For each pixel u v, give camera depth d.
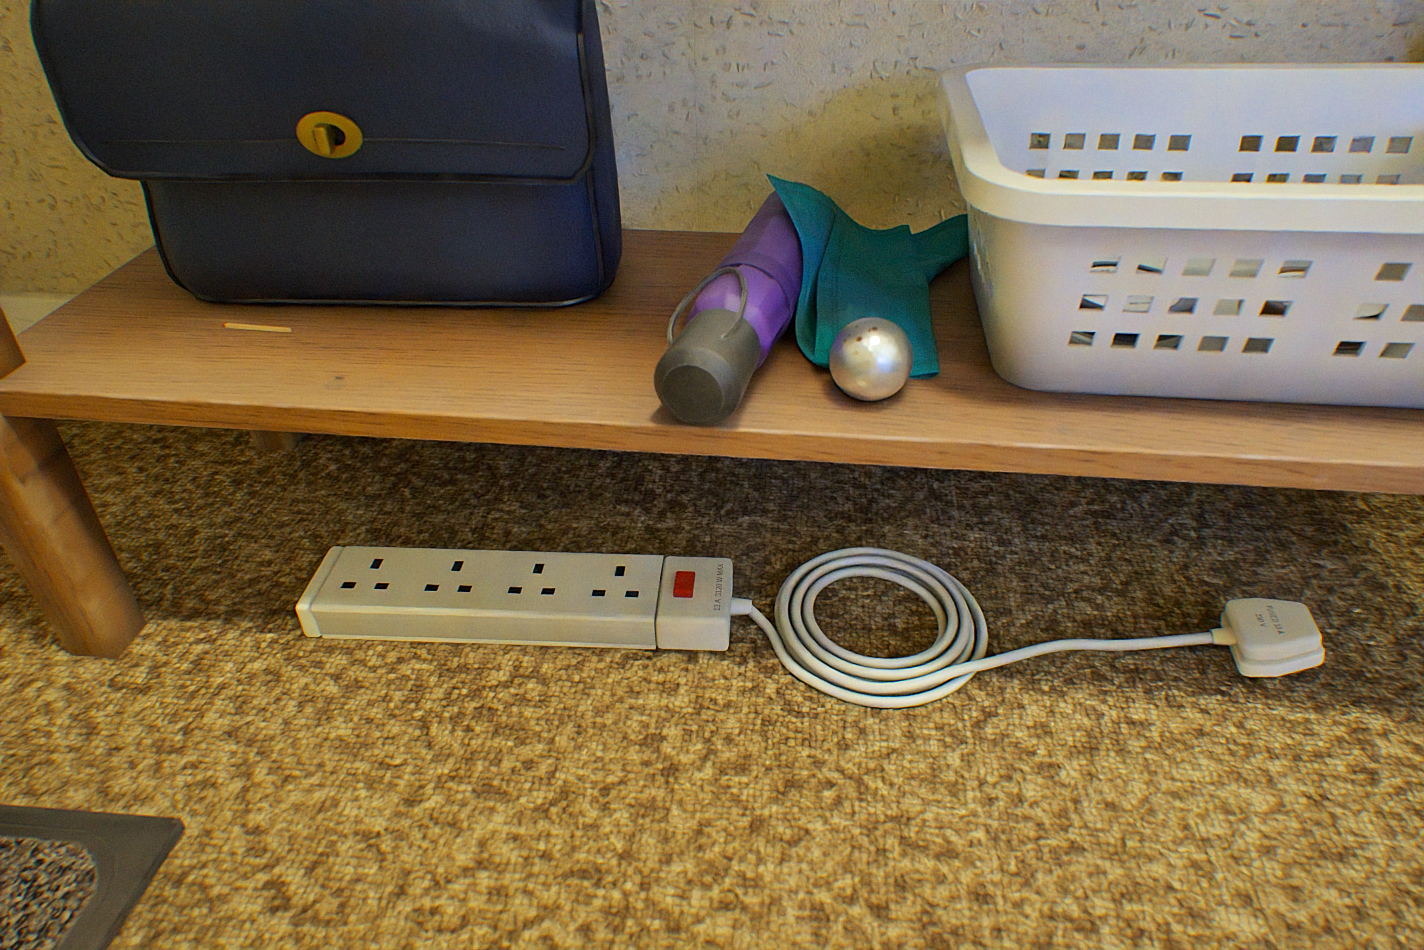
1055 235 0.440
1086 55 0.648
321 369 0.535
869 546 0.716
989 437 0.474
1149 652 0.628
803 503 0.759
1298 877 0.501
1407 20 0.618
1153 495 0.764
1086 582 0.682
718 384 0.453
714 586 0.638
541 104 0.500
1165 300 0.458
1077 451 0.468
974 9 0.639
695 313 0.503
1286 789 0.543
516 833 0.523
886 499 0.763
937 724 0.581
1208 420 0.485
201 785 0.551
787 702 0.595
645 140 0.713
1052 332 0.478
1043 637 0.639
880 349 0.475
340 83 0.498
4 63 0.735
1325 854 0.511
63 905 0.485
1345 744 0.568
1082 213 0.416
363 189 0.546
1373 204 0.401
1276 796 0.540
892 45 0.657
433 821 0.530
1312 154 0.587
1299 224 0.409
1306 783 0.547
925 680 0.591
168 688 0.610
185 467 0.807
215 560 0.710
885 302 0.568
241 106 0.506
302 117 0.508
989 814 0.531
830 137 0.697
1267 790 0.543
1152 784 0.546
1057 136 0.597
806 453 0.486
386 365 0.538
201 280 0.580
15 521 0.565
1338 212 0.405
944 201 0.715
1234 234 0.431
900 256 0.638
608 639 0.629
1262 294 0.451
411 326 0.576
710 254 0.661
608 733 0.577
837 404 0.500
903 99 0.676
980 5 0.637
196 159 0.520
